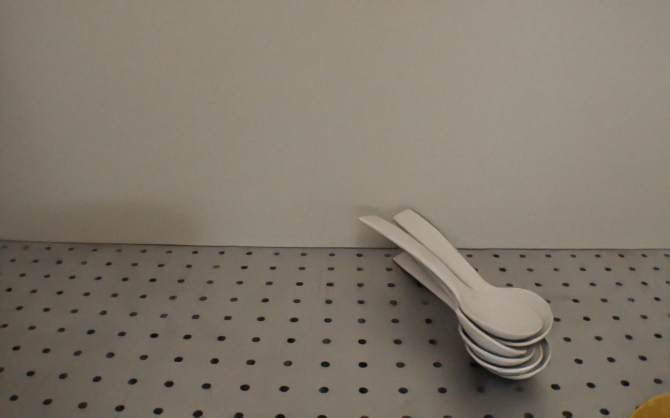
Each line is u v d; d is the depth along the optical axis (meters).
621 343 0.385
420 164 0.484
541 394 0.341
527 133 0.470
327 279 0.469
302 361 0.373
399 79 0.453
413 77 0.452
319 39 0.440
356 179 0.491
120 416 0.319
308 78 0.453
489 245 0.517
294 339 0.396
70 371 0.353
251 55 0.445
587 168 0.483
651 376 0.351
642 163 0.480
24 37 0.437
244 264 0.490
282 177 0.490
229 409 0.329
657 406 0.286
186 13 0.431
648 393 0.336
